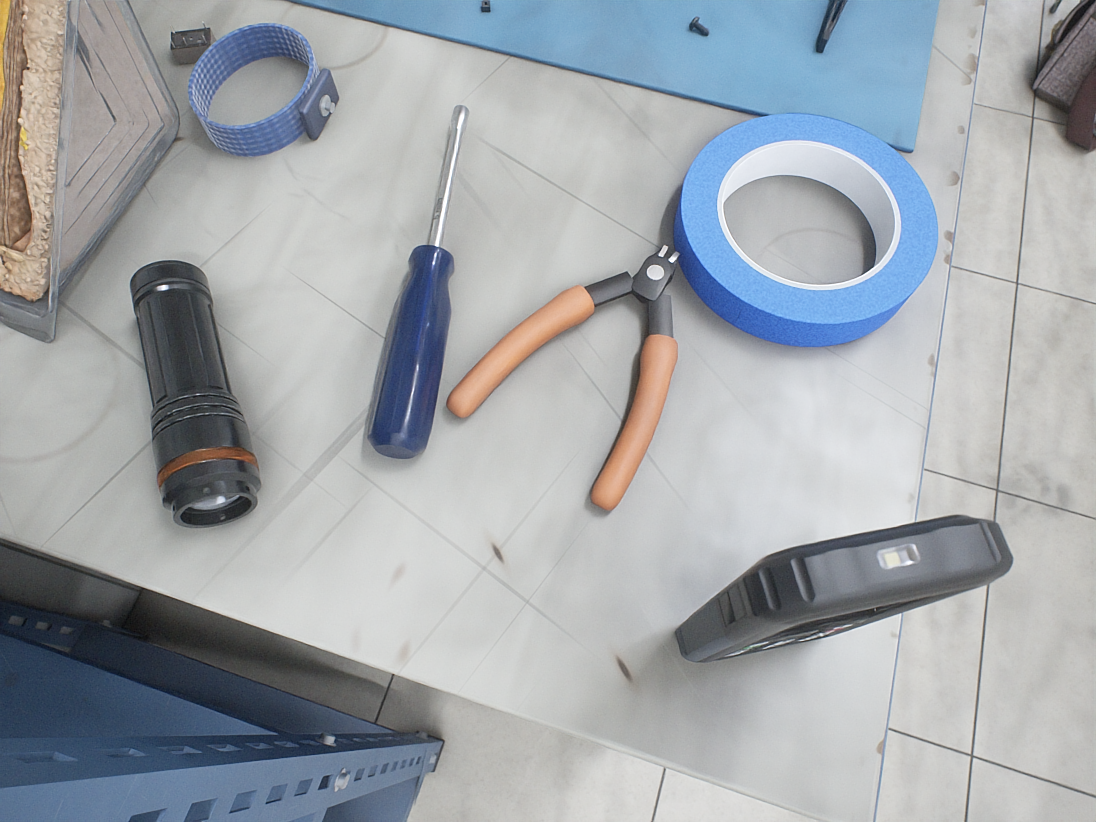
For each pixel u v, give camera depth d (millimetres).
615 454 304
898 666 1095
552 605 293
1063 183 1433
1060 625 1119
